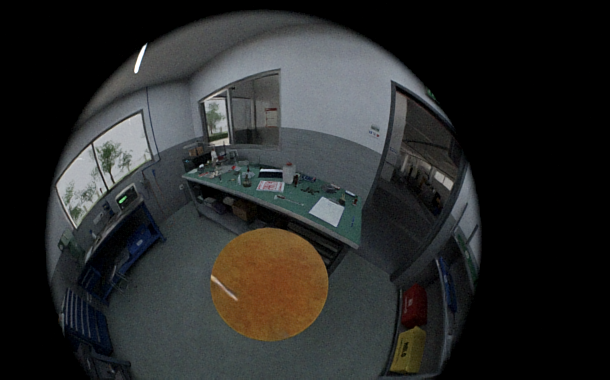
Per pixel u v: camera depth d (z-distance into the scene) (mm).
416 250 764
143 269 1455
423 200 3752
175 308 1146
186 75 702
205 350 889
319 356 831
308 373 731
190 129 1724
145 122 896
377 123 470
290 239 800
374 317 958
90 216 650
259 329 472
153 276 1394
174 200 2273
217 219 1832
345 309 1107
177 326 1011
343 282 1323
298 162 1264
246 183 1060
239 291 591
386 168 4257
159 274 1425
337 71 309
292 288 593
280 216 1825
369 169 804
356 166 881
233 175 1305
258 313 520
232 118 1330
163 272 1451
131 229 1589
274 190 1003
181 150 1849
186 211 2395
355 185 1003
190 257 1629
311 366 775
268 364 830
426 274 645
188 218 2225
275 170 1350
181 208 2499
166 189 1998
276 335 453
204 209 2032
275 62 468
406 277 950
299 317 498
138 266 1484
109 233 853
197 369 736
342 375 632
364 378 513
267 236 821
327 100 610
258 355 892
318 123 835
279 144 1268
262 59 464
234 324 486
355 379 548
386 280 1227
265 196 960
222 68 649
